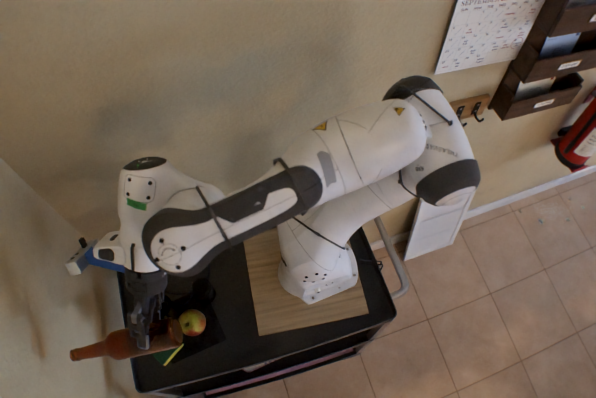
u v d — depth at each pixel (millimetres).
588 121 1339
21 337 699
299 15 749
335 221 757
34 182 903
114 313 1246
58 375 785
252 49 790
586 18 858
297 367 1659
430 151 579
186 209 540
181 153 999
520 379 1722
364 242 1191
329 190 543
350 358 1827
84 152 881
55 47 634
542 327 1834
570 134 1478
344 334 1041
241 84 864
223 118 939
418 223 1783
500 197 2071
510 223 2121
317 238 765
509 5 846
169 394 1163
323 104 1003
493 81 1122
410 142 527
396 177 693
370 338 1340
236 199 516
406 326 1886
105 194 1038
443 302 1933
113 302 1269
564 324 1831
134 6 625
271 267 1156
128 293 1140
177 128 918
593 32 1022
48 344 789
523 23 912
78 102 756
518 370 1743
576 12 829
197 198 586
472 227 2120
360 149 529
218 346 1063
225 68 811
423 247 2008
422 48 923
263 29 755
